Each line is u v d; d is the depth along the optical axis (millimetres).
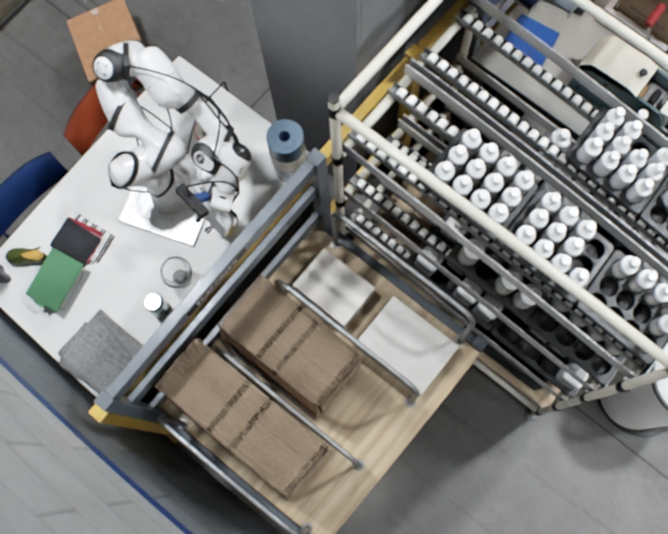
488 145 2056
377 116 2253
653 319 2090
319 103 2901
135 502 1873
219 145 2302
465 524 3191
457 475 3243
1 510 1170
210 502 2644
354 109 2714
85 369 2585
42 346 2644
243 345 2242
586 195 2166
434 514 3202
